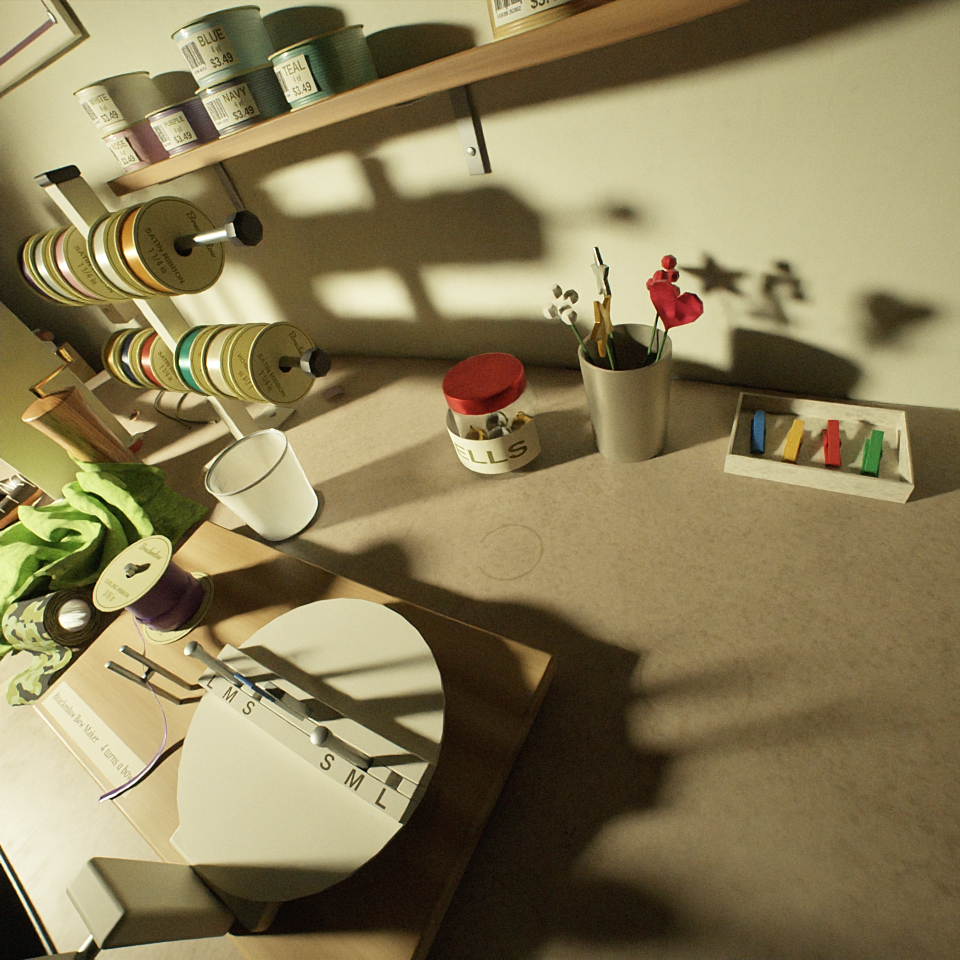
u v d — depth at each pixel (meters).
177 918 0.198
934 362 0.347
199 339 0.454
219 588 0.398
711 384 0.454
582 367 0.370
